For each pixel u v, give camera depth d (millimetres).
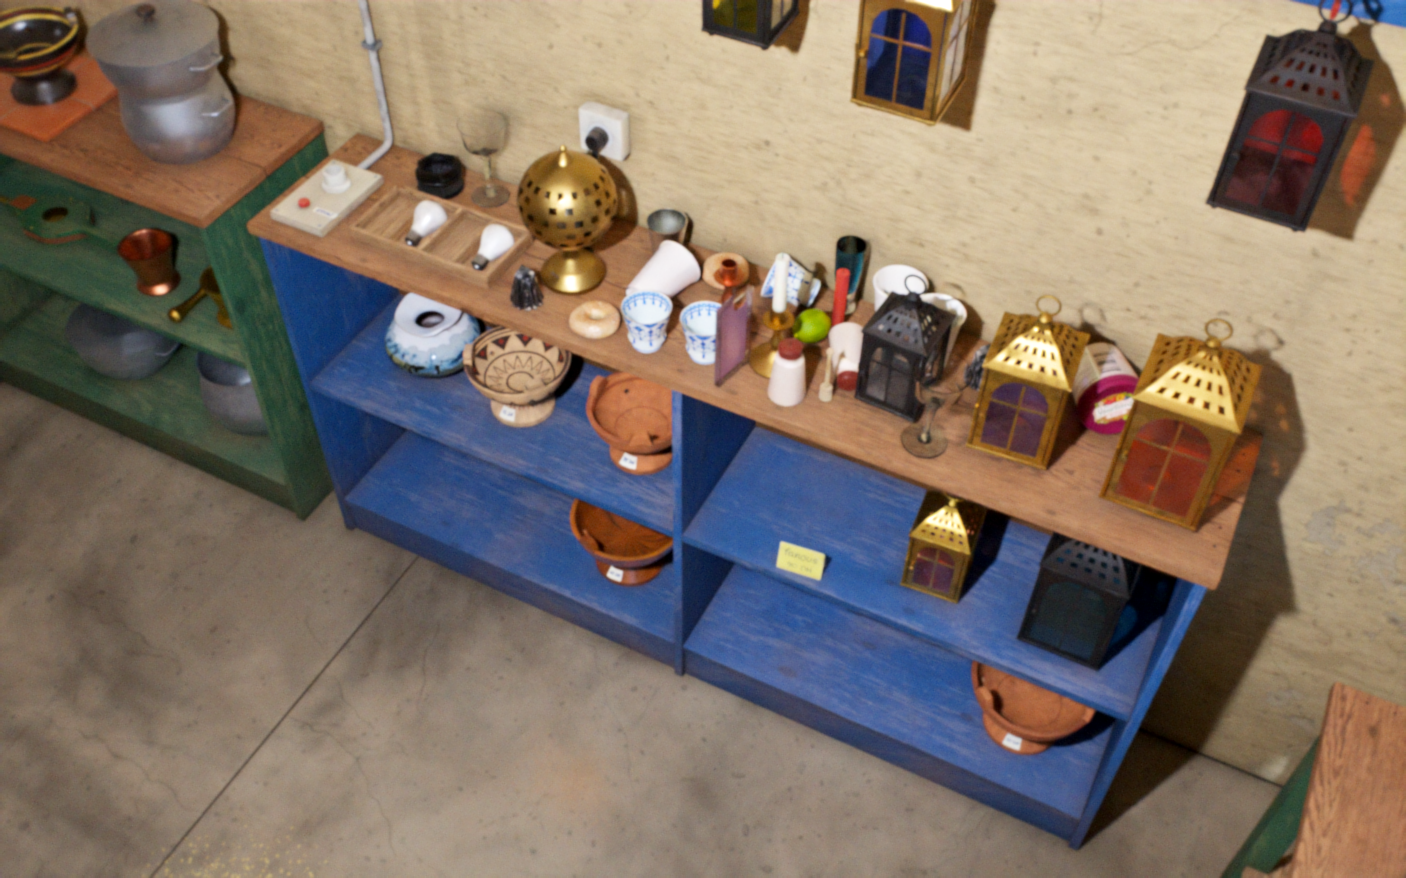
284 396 2914
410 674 2872
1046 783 2579
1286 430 2114
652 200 2424
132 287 2942
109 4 2772
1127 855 2605
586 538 2754
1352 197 1804
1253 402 2107
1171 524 1998
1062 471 2069
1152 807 2676
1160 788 2705
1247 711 2605
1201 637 2525
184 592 3012
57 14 2706
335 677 2864
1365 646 2345
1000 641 2351
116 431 3340
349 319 2826
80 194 3170
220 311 2839
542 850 2600
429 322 2847
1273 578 2338
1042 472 2067
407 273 2374
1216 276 1986
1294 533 2248
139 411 3233
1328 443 2093
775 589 2891
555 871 2571
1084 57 1850
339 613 2978
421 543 3044
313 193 2500
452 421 2702
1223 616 2459
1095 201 1996
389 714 2804
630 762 2734
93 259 3006
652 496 2572
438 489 3074
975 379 2177
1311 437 2100
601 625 2911
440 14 2358
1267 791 2702
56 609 2975
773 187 2271
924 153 2081
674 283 2288
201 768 2711
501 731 2779
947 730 2657
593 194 2187
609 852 2599
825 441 2121
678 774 2716
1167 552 1962
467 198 2525
